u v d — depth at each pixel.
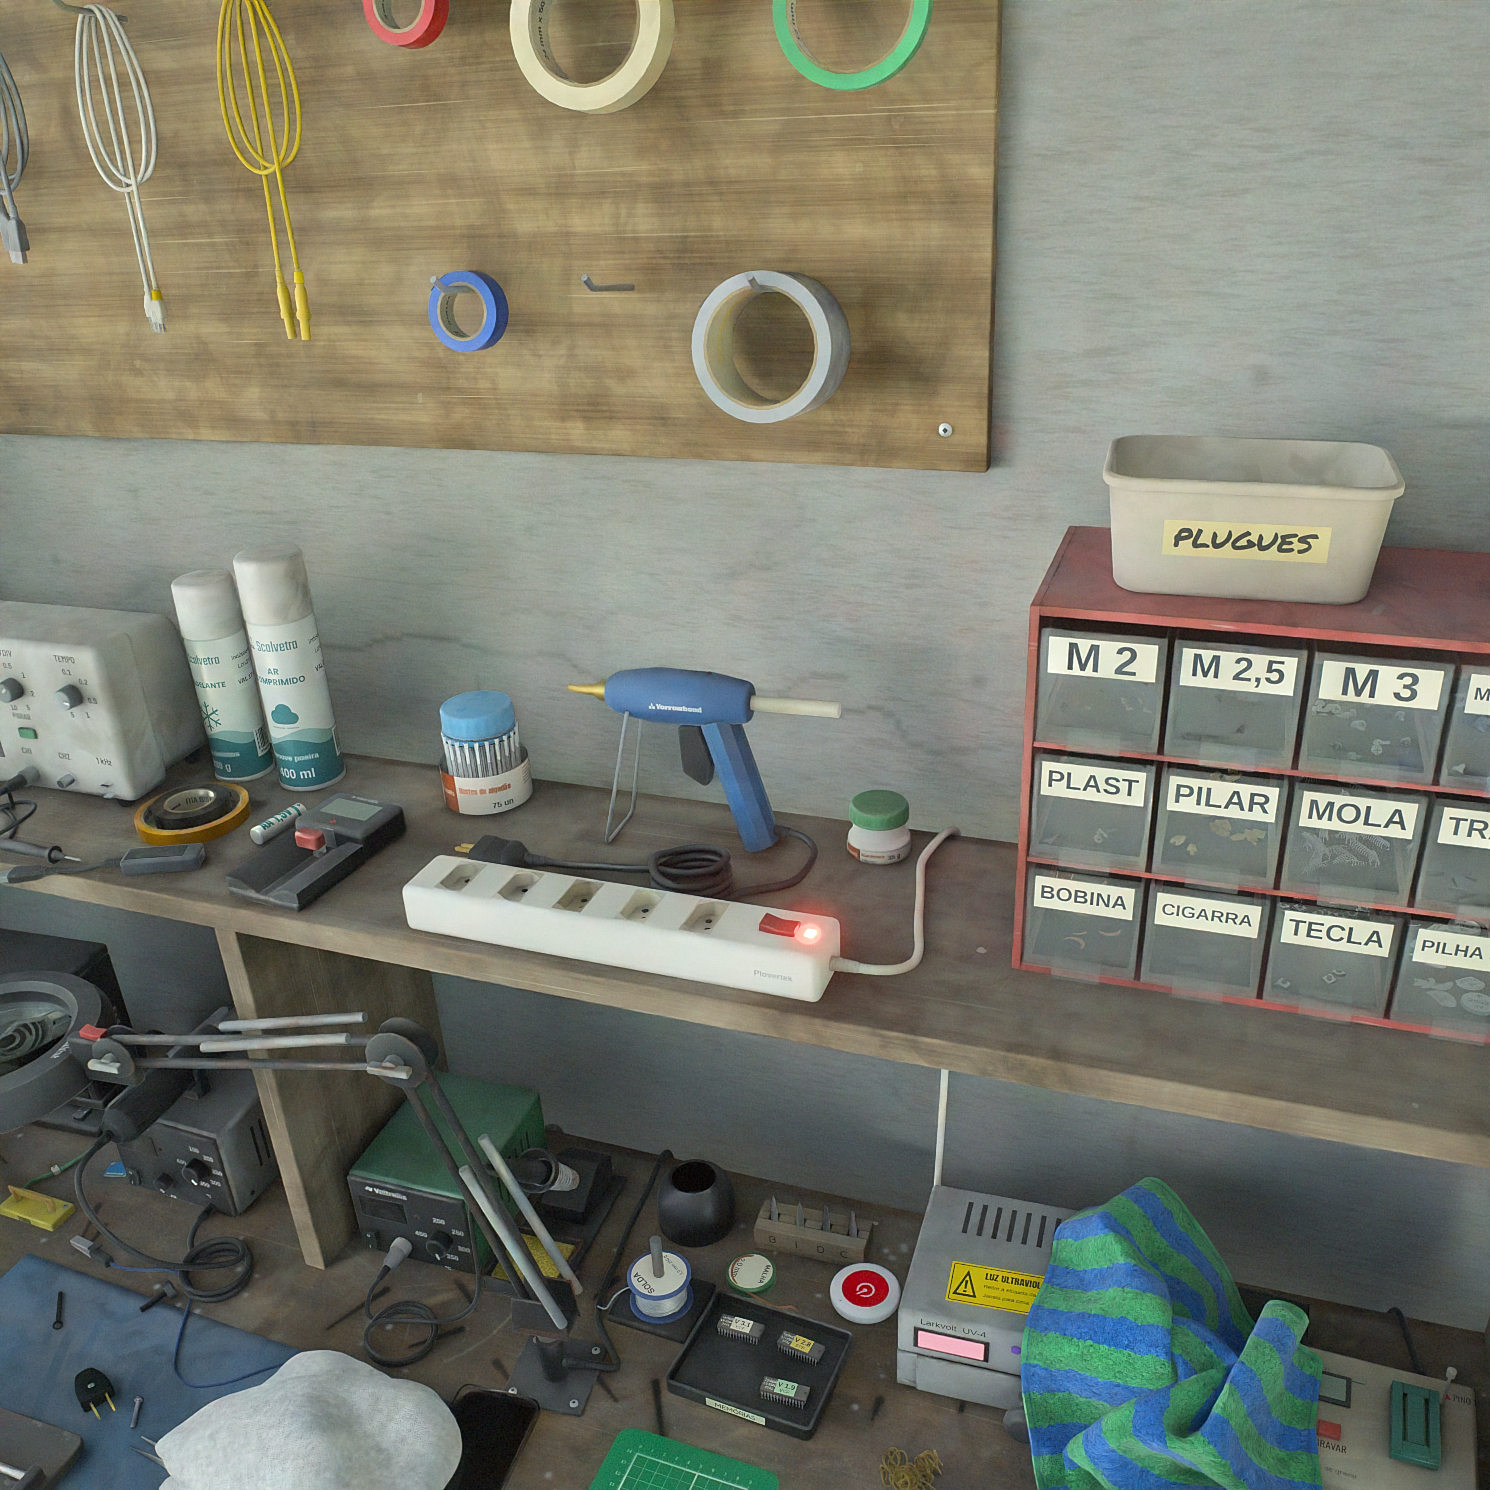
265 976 1.064
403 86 0.972
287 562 1.071
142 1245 1.218
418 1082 0.950
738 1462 0.996
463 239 1.009
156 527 1.257
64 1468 0.997
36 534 1.316
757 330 0.962
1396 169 0.796
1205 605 0.752
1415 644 0.700
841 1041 0.838
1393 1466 0.928
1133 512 0.748
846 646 1.064
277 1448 0.953
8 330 1.197
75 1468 1.007
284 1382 1.015
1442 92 0.771
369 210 1.024
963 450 0.948
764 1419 1.018
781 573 1.056
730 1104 1.323
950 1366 1.018
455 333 1.003
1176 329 0.880
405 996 1.261
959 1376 1.020
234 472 1.197
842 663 1.071
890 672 1.060
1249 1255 1.186
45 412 1.224
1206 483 0.724
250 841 1.074
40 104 1.083
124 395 1.183
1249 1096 0.754
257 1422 0.976
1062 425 0.932
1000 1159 1.236
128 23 1.025
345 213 1.033
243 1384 1.075
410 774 1.170
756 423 0.993
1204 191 0.838
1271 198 0.827
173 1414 1.050
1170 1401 0.910
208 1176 1.218
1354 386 0.857
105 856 1.062
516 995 1.360
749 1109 1.317
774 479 1.024
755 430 0.995
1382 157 0.796
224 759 1.161
